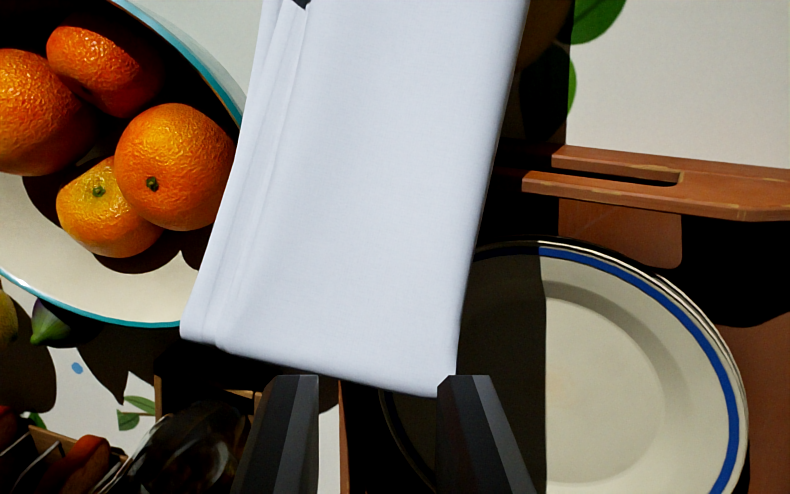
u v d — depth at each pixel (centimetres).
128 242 50.7
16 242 53.5
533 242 43.0
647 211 43.1
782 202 36.7
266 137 39.4
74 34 45.2
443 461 13.0
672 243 43.3
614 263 41.8
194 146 45.4
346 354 36.1
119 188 47.2
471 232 35.3
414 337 35.2
